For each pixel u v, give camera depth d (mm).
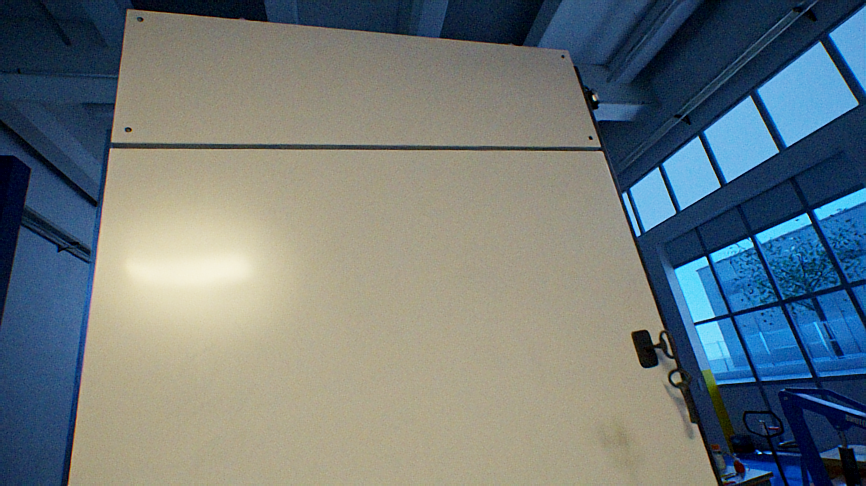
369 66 721
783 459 6465
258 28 688
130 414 451
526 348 604
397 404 528
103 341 470
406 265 602
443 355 568
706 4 7141
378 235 608
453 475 515
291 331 527
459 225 651
